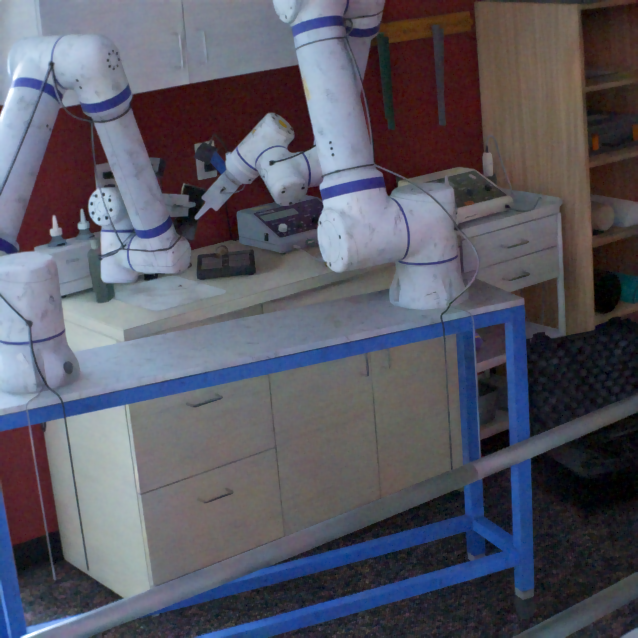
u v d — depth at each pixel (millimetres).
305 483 4314
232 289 4094
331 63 3508
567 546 4296
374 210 3509
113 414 3968
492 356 4891
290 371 4204
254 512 4215
